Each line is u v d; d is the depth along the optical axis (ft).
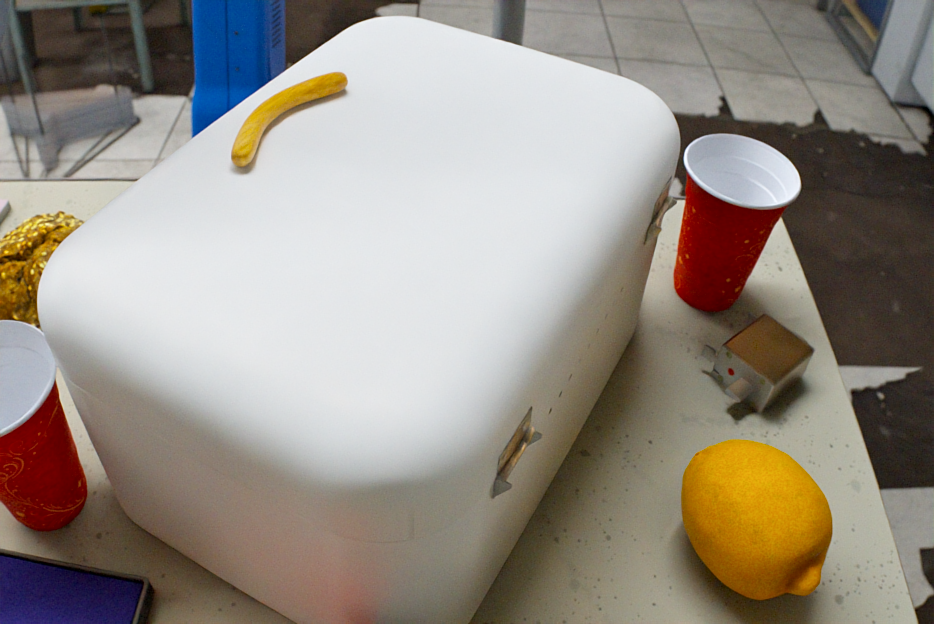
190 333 1.087
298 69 1.577
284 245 1.213
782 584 1.334
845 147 8.071
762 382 1.711
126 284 1.142
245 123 1.368
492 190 1.327
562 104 1.521
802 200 7.351
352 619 1.246
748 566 1.326
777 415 1.763
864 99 8.805
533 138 1.436
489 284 1.178
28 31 8.182
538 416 1.255
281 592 1.318
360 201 1.292
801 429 1.738
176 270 1.166
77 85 8.180
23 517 1.411
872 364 5.980
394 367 1.064
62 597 1.330
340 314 1.123
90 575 1.367
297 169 1.343
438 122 1.456
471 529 1.149
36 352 1.366
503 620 1.415
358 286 1.162
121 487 1.399
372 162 1.364
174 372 1.067
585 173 1.374
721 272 1.862
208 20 2.862
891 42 8.595
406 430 1.006
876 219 7.222
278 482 1.042
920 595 4.604
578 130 1.463
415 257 1.209
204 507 1.241
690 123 8.119
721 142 1.867
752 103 8.475
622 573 1.489
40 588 1.337
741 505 1.338
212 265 1.177
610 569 1.494
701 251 1.848
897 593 1.460
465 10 9.553
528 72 1.598
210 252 1.196
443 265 1.200
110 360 1.103
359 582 1.148
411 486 0.998
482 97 1.522
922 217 7.318
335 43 1.657
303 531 1.107
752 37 9.623
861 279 6.621
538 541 1.530
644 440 1.703
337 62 1.592
